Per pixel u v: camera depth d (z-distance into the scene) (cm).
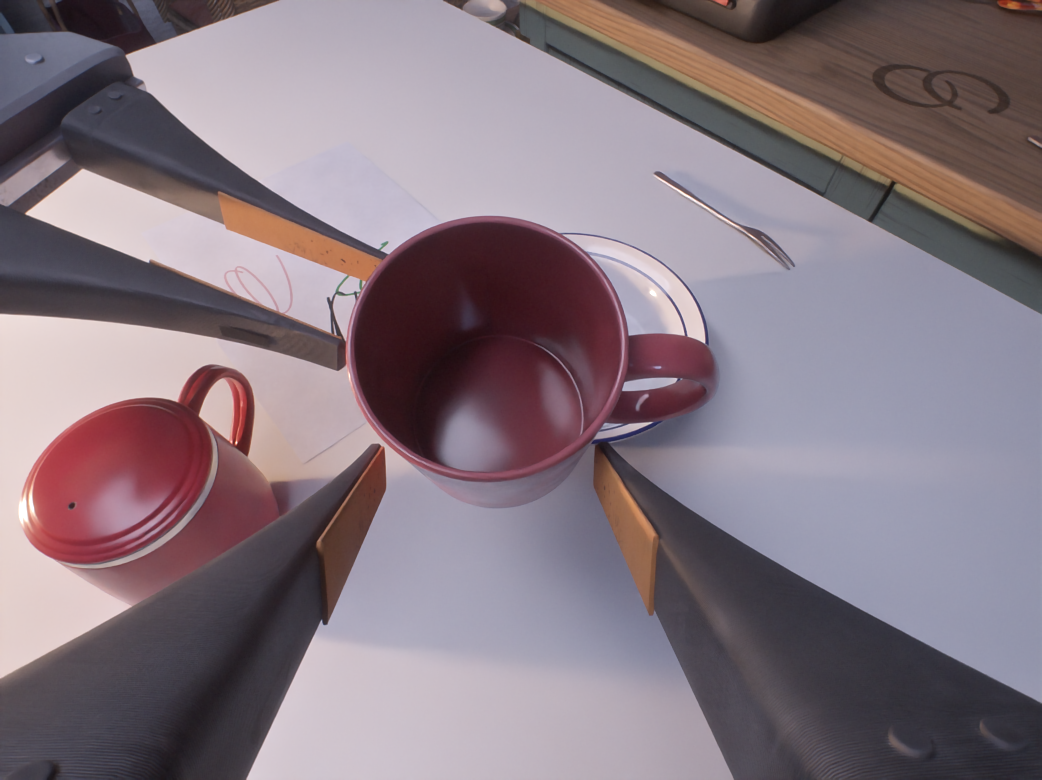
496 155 57.1
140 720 6.4
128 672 7.2
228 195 21.2
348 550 13.3
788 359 43.3
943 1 69.5
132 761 5.9
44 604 32.7
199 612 8.5
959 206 51.1
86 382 41.4
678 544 11.1
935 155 51.4
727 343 44.1
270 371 42.1
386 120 60.3
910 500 37.0
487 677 31.0
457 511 36.3
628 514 13.8
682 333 39.4
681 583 10.3
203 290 18.7
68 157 21.7
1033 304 53.1
